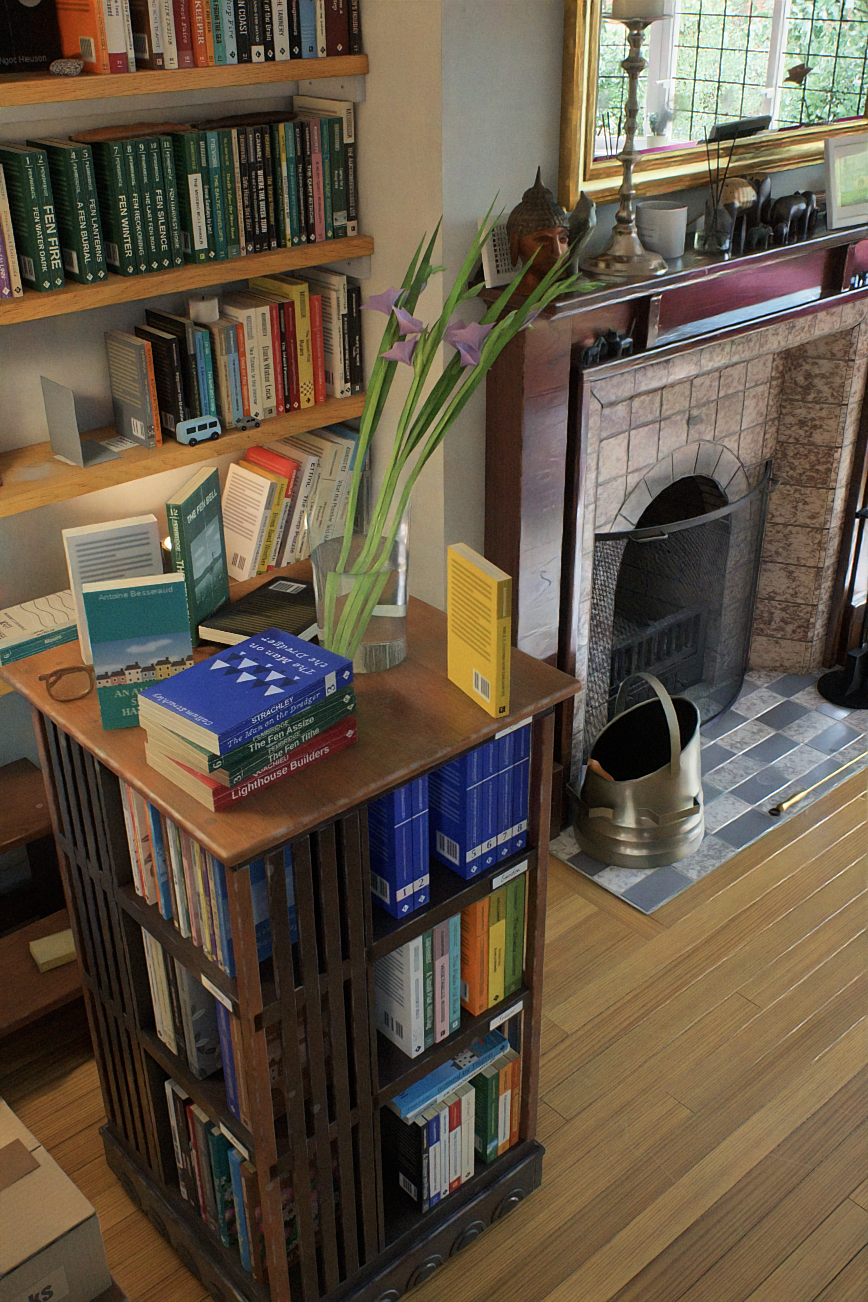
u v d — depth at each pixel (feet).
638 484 9.465
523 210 6.893
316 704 4.655
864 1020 7.803
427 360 5.169
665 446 9.516
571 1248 6.470
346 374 7.946
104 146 6.458
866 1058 7.541
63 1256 4.215
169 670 4.906
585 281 7.282
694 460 9.825
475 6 6.732
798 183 9.117
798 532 10.785
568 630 8.683
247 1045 4.855
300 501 7.977
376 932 5.152
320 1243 5.996
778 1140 7.036
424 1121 5.887
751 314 8.897
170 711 4.469
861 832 9.423
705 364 8.760
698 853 9.197
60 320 7.164
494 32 6.874
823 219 8.830
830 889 8.868
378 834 5.107
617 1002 7.951
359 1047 5.269
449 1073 5.995
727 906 8.723
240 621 5.511
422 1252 6.143
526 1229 6.566
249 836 4.366
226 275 7.004
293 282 7.591
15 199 6.334
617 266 7.431
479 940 5.662
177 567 5.354
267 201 7.130
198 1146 5.811
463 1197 6.282
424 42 6.761
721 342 8.659
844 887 8.886
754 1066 7.494
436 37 6.686
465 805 5.255
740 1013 7.862
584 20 7.098
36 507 6.748
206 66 6.536
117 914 5.516
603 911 8.690
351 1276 5.863
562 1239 6.515
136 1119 6.274
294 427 7.680
